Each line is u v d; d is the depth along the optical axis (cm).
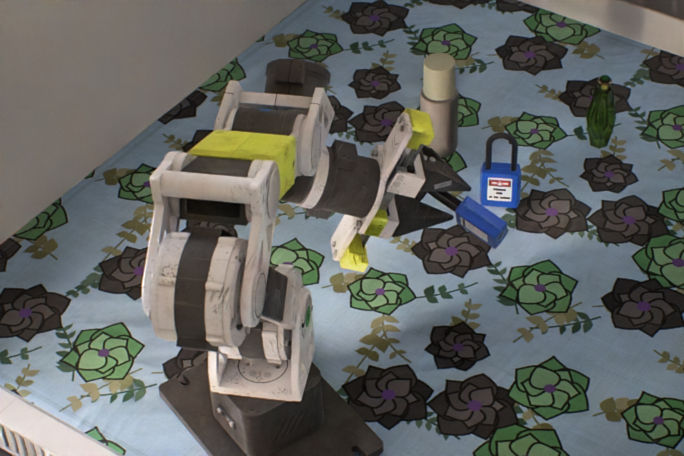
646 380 136.5
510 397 135.5
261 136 116.5
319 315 143.9
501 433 132.4
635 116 165.2
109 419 135.0
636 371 137.4
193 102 169.5
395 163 129.4
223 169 107.5
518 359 138.9
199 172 106.3
